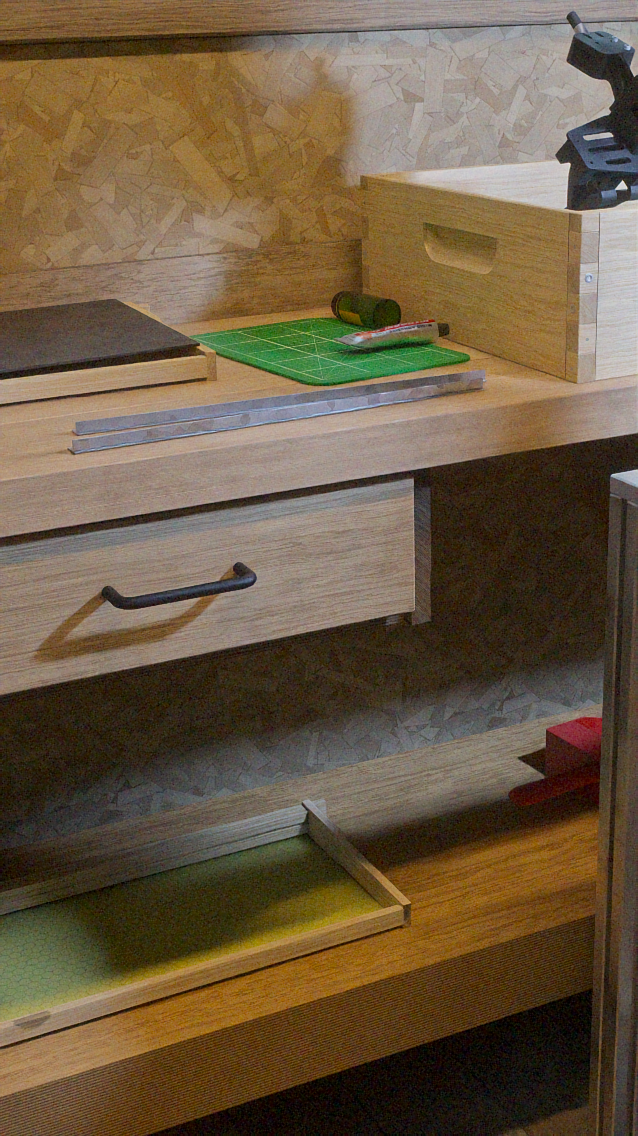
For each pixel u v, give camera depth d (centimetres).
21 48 156.5
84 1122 141.9
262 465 124.8
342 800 186.2
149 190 166.3
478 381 137.3
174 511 124.0
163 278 168.1
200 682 186.3
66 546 120.9
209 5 161.4
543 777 190.3
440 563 196.1
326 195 175.2
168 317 169.6
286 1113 179.8
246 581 124.2
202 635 128.2
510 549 200.2
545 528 201.6
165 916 163.0
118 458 120.3
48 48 157.6
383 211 166.0
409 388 138.0
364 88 173.4
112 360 153.6
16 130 158.6
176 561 125.3
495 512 197.5
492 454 134.0
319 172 174.0
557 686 210.0
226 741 190.2
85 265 164.7
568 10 179.4
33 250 162.8
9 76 156.7
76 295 164.6
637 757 135.2
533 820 180.4
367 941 158.2
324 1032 150.9
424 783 189.6
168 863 170.7
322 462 127.1
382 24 170.1
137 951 157.1
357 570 132.8
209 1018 146.9
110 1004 146.8
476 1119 177.9
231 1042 146.4
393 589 135.0
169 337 146.8
